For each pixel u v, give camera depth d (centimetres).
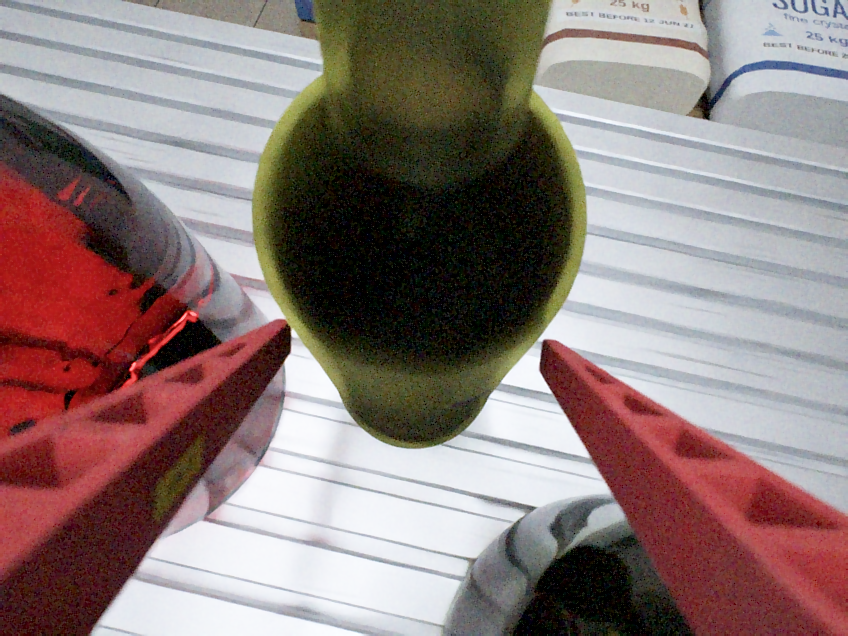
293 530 25.0
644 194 33.0
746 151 35.2
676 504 6.4
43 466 6.0
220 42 36.2
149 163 31.6
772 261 31.7
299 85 34.9
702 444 7.7
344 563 23.5
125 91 34.2
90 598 5.0
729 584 5.3
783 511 6.3
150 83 34.2
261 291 29.9
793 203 33.5
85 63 34.5
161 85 34.2
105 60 34.8
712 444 7.5
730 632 5.2
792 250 32.0
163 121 33.0
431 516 24.5
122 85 34.0
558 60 102.6
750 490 6.8
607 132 35.0
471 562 24.9
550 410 28.2
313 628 22.4
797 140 35.7
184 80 34.5
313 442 25.5
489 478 25.4
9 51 34.5
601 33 102.5
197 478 7.5
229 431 8.8
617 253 31.1
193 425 7.2
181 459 6.8
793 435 27.2
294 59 36.2
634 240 32.6
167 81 34.3
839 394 28.3
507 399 28.3
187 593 22.6
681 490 6.3
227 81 35.5
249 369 9.6
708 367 28.5
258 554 23.4
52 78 34.6
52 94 33.3
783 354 30.0
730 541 5.3
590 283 30.1
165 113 33.3
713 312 29.9
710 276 30.9
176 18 36.8
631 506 7.6
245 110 33.8
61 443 6.1
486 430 26.3
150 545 6.2
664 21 105.4
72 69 34.3
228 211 30.6
